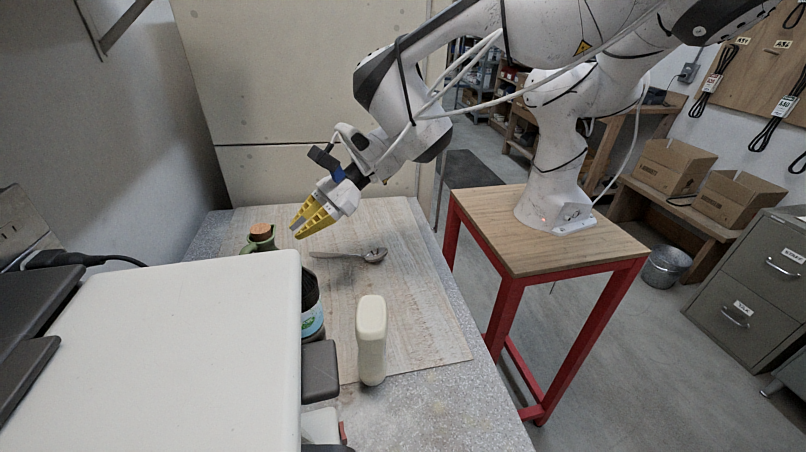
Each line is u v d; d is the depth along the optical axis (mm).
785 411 1403
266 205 885
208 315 206
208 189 931
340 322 574
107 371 172
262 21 679
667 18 390
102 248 505
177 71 802
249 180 864
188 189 808
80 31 497
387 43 757
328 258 716
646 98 2319
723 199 1875
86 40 508
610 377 1490
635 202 2546
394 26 741
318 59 742
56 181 432
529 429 1283
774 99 1816
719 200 1897
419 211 911
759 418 1371
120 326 195
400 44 426
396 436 430
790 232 1369
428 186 1007
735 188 1806
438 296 640
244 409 160
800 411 1407
